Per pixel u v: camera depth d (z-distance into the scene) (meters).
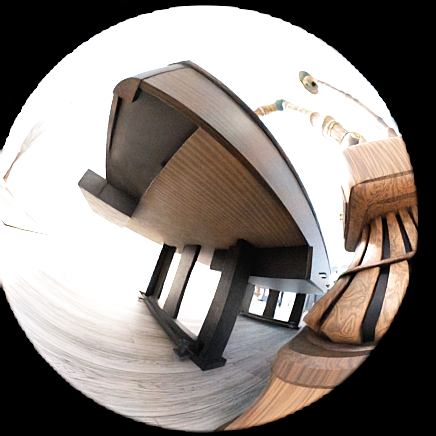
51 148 1.218
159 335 0.505
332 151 1.306
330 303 0.124
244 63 0.812
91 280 0.762
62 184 1.451
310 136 1.332
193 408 0.089
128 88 0.126
